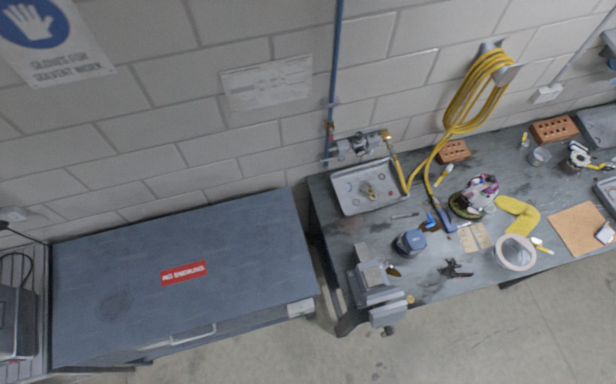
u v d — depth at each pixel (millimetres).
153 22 959
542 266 1722
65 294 1629
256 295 1627
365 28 1168
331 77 1283
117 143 1329
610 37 1500
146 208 1793
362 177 1910
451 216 1804
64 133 1219
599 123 2049
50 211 1596
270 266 1680
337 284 2377
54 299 1620
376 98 1512
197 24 998
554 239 1776
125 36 973
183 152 1481
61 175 1404
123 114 1216
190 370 2358
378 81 1416
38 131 1180
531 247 1670
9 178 1341
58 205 1573
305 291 1635
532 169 1933
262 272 1669
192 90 1203
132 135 1314
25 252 1748
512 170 1930
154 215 1876
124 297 1624
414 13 1169
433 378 2340
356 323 1617
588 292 2560
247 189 1901
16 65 956
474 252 1749
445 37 1304
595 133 2022
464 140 2006
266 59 1172
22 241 1753
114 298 1622
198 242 1727
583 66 1722
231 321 1691
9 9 833
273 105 1375
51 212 1605
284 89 1307
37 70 985
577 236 1776
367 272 1591
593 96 2026
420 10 1165
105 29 941
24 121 1130
